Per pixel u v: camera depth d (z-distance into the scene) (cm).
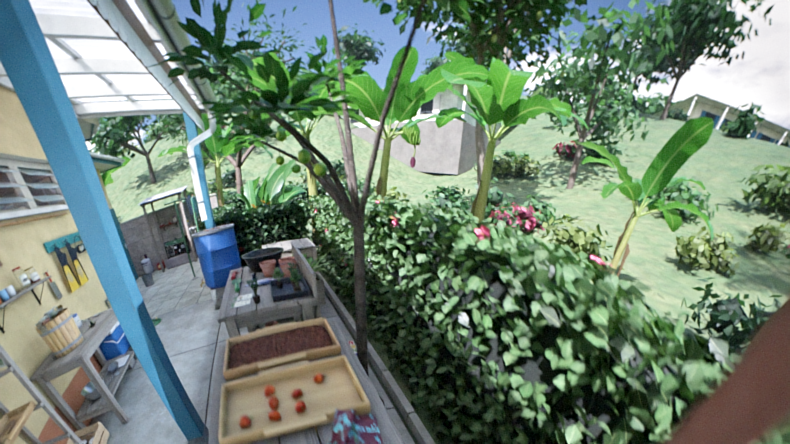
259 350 117.0
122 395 217.6
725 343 46.3
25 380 94.4
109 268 76.1
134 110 140.0
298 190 503.9
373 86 233.9
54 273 139.9
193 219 525.9
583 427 80.1
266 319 143.7
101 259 71.7
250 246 342.5
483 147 633.1
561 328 72.7
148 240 508.9
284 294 135.7
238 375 106.3
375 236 196.9
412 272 145.7
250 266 176.0
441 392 166.0
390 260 172.2
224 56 38.5
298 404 91.0
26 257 107.0
